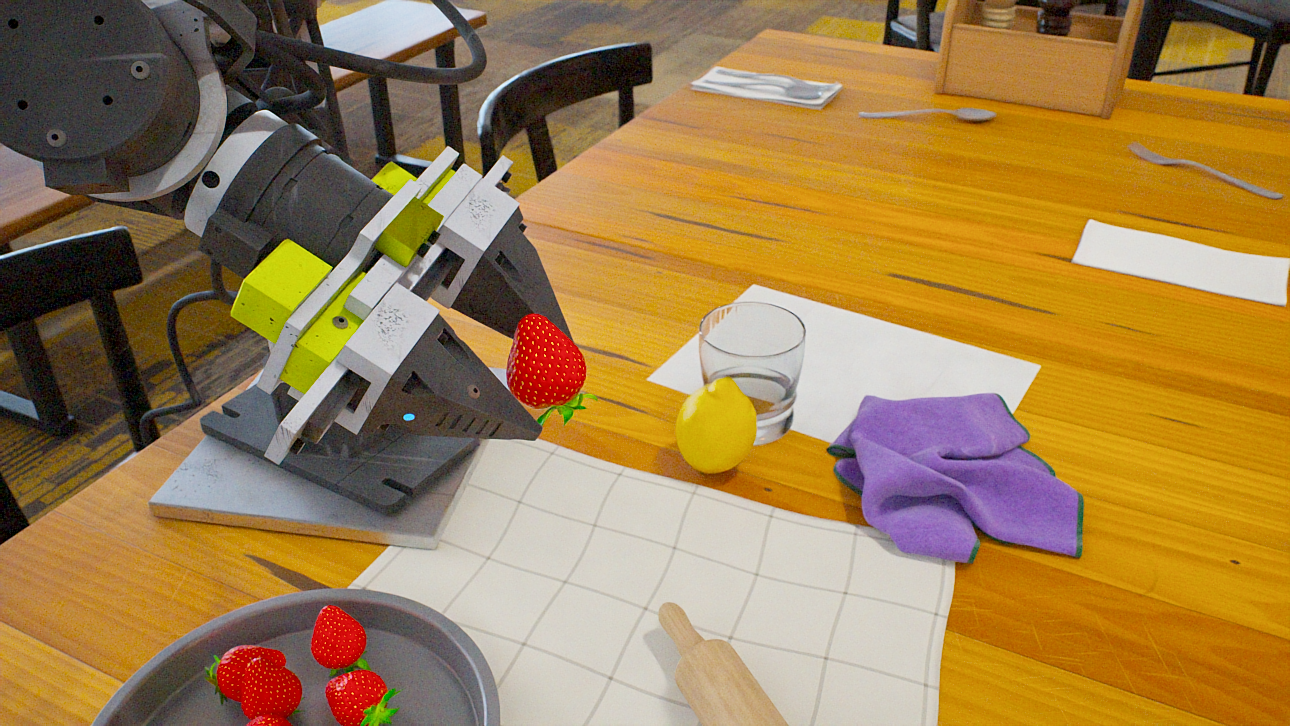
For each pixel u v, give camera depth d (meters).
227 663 0.666
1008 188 1.346
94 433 2.167
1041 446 0.907
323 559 0.794
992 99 1.608
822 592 0.765
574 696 0.688
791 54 1.800
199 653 0.699
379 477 0.833
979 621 0.742
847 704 0.683
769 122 1.537
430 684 0.692
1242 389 0.977
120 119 0.343
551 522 0.827
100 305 1.255
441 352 0.426
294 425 0.378
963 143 1.471
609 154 1.439
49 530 0.820
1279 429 0.927
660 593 0.764
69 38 0.340
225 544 0.807
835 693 0.690
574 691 0.692
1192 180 1.366
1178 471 0.879
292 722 0.668
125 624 0.741
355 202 0.432
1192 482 0.867
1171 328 1.066
